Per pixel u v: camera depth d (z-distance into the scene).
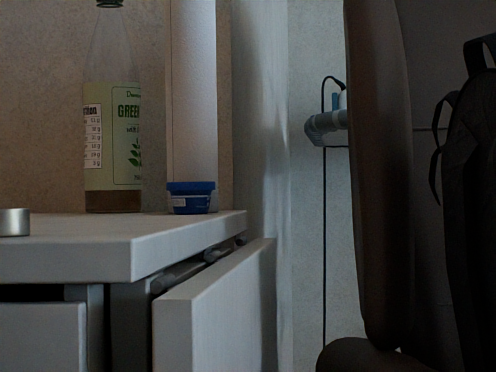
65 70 1.537
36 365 0.693
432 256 1.530
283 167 2.774
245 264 1.030
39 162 1.541
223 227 1.192
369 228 1.373
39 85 1.540
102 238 0.700
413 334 1.529
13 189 1.544
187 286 0.773
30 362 0.694
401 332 1.381
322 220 3.089
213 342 0.775
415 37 1.591
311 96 3.089
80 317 0.692
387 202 1.368
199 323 0.704
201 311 0.714
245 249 1.219
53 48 1.538
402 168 1.391
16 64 1.542
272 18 2.432
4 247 0.693
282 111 2.769
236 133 1.580
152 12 1.527
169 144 1.363
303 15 3.089
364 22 1.406
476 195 1.278
